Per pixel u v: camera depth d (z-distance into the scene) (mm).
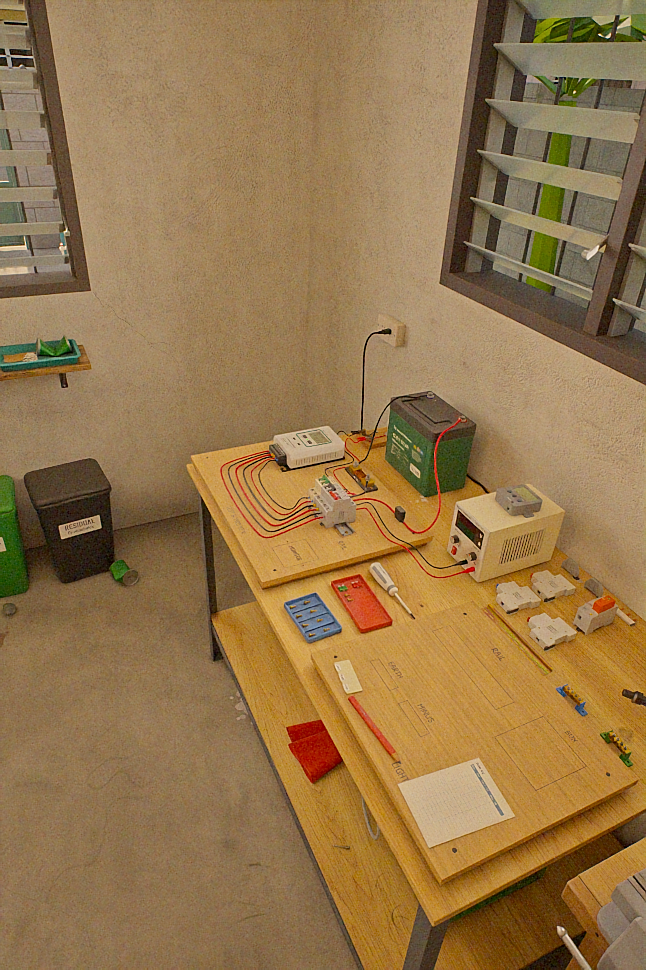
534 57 1440
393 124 1875
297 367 2823
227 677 2199
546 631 1332
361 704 1141
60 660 2233
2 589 2450
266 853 1715
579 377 1430
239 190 2337
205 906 1602
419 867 946
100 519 2469
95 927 1554
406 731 1098
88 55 1951
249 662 2001
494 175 1670
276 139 2301
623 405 1338
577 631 1360
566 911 1440
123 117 2071
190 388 2659
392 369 2166
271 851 1720
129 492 2791
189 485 2902
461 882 931
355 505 1568
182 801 1826
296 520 1593
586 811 1028
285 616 1364
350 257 2273
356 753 1099
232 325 2594
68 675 2180
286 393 2868
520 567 1509
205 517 1957
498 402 1700
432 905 904
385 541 1536
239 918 1583
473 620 1326
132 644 2306
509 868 950
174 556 2722
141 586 2560
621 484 1384
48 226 2186
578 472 1491
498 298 1618
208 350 2606
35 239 6814
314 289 2600
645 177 1224
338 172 2227
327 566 1460
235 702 2115
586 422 1438
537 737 1098
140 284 2361
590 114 1308
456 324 1796
